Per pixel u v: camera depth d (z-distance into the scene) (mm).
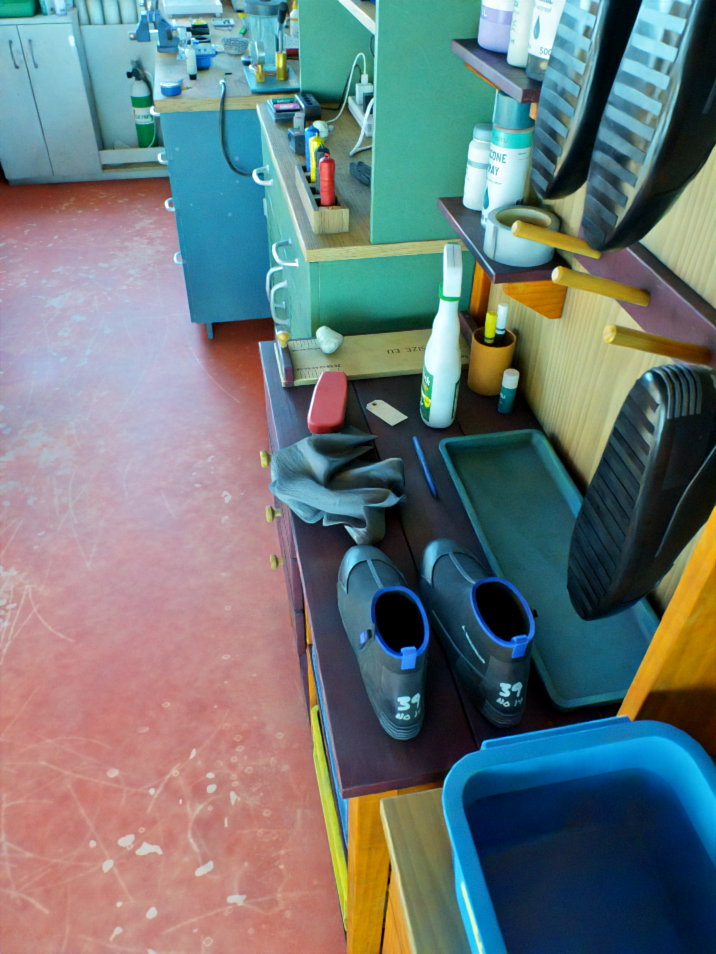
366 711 797
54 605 1901
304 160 1684
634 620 891
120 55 4002
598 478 666
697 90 503
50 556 2028
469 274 1426
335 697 810
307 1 1875
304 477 1035
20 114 3862
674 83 500
